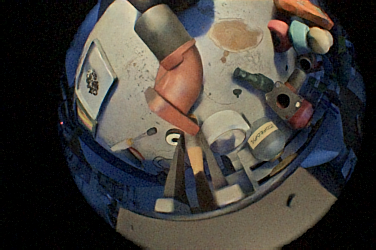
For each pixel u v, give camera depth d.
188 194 0.371
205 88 0.151
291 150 0.209
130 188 0.520
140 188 0.498
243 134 0.191
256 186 0.196
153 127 0.156
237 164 0.371
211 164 0.063
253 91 0.182
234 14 0.087
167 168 0.279
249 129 0.174
